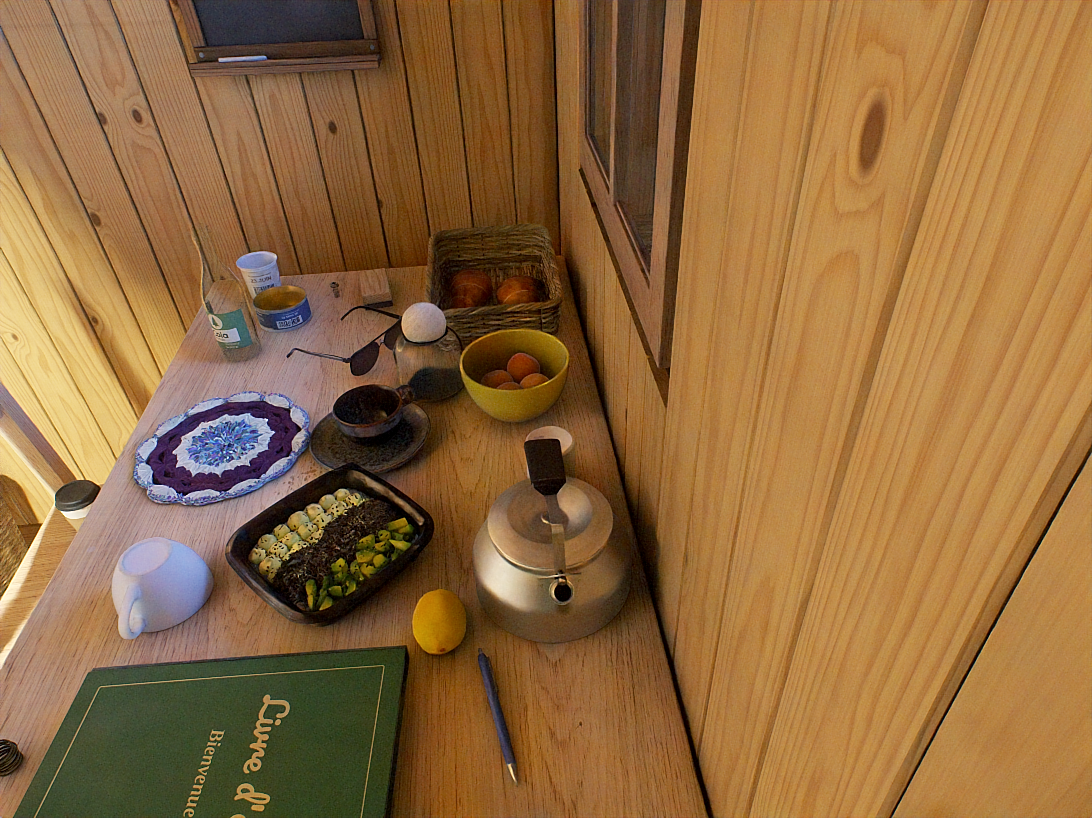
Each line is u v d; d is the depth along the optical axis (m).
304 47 1.245
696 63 0.474
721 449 0.492
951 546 0.243
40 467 1.330
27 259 1.437
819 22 0.303
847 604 0.324
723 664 0.538
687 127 0.540
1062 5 0.181
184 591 0.776
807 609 0.369
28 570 1.250
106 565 0.850
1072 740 0.199
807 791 0.395
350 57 1.219
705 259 0.490
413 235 1.480
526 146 1.394
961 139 0.220
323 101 1.312
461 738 0.672
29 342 1.544
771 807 0.459
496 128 1.369
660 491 0.709
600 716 0.683
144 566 0.765
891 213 0.260
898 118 0.251
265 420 1.037
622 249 0.800
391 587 0.809
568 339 1.189
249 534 0.828
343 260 1.501
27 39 1.218
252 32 1.230
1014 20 0.196
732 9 0.401
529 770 0.647
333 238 1.468
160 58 1.250
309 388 1.108
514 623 0.739
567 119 1.207
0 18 1.198
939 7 0.226
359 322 1.254
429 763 0.655
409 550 0.791
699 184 0.489
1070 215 0.182
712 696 0.580
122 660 0.751
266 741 0.653
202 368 1.160
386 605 0.790
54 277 1.464
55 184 1.358
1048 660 0.204
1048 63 0.186
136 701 0.689
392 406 1.007
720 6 0.420
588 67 0.967
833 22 0.291
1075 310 0.183
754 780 0.492
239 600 0.803
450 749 0.664
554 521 0.673
